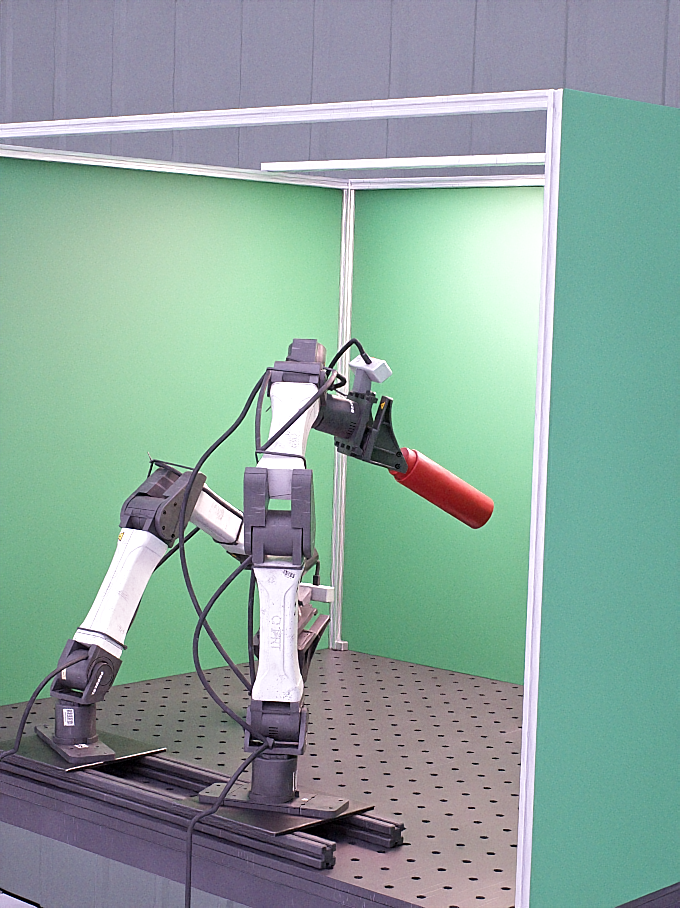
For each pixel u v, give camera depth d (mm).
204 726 3142
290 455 2472
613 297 2149
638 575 2237
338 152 4004
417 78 3840
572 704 2156
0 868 4979
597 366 2137
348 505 3832
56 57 4652
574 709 2160
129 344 3391
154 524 2867
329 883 2344
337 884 2335
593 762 2198
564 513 2112
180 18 4325
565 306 2081
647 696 2275
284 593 2482
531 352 3501
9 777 2780
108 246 3335
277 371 2607
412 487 2779
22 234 3190
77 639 2831
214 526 2984
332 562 3843
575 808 2178
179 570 3530
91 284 3313
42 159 3184
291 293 3695
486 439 3582
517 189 3506
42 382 3249
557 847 2157
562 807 2158
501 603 3575
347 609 3847
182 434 3507
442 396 3651
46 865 4821
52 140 4691
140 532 2868
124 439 3400
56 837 2728
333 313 3791
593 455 2146
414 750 3014
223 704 2505
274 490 2486
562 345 2083
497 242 3544
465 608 3636
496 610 3584
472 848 2485
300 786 2634
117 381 3377
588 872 2210
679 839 2359
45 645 3303
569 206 2071
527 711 2123
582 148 2080
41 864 4836
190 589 2596
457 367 3623
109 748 2777
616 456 2181
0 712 3191
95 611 2839
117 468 3394
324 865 2377
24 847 4900
